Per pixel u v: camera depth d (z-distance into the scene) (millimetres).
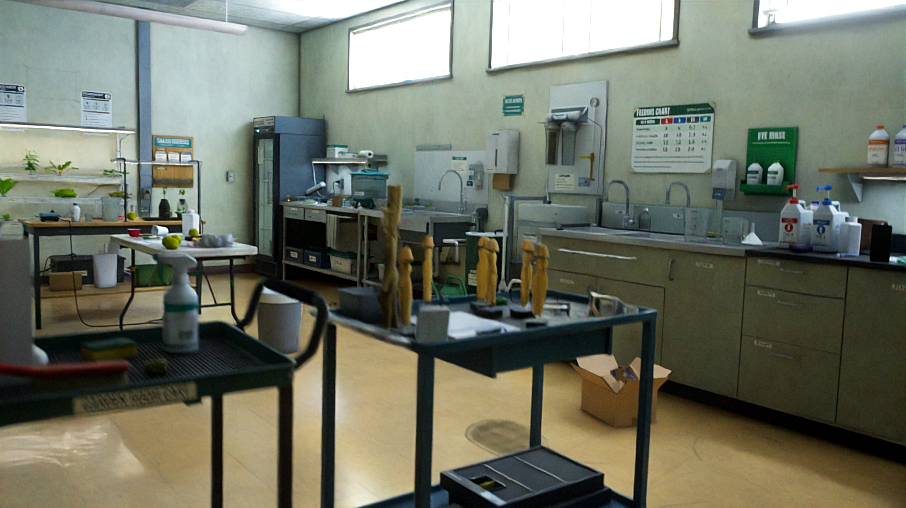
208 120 8365
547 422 3663
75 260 7121
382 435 3412
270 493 2760
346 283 8153
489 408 3860
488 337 1768
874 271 3245
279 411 1447
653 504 2762
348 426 3521
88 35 7519
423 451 1681
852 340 3330
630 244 4304
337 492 2786
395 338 1662
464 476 2251
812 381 3481
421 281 6814
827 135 4008
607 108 5214
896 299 3178
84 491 2731
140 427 3424
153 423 3483
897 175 3535
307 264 7773
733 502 2800
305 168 8357
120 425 3443
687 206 4609
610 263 4428
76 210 5538
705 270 3916
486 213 5934
